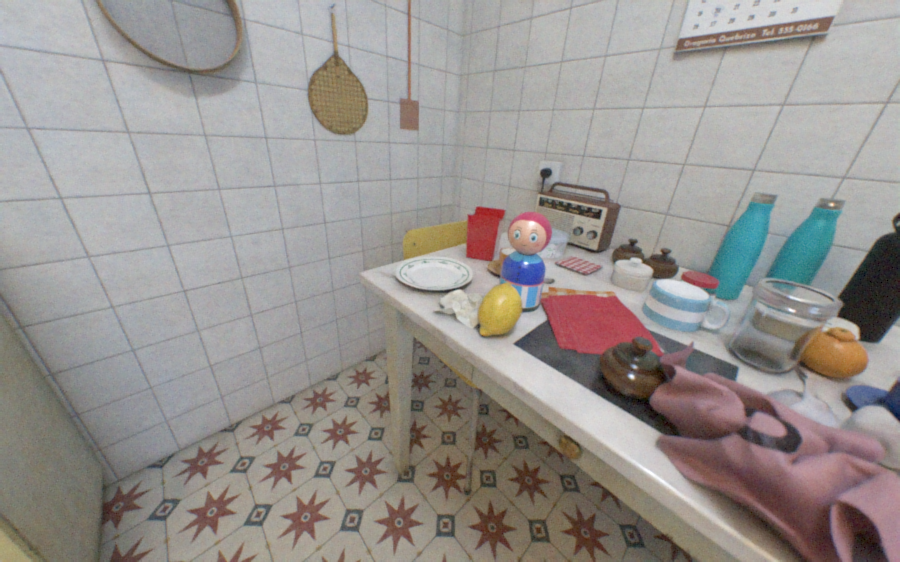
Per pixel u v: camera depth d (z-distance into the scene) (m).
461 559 0.819
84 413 0.840
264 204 0.980
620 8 0.876
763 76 0.711
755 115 0.736
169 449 1.023
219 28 0.777
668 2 0.799
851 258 0.682
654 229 0.949
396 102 1.181
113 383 0.863
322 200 1.106
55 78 0.633
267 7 0.828
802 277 0.649
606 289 0.725
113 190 0.742
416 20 1.129
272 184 0.977
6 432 0.579
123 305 0.823
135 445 0.950
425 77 1.233
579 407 0.393
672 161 0.875
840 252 0.692
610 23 0.902
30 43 0.600
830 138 0.663
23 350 0.713
